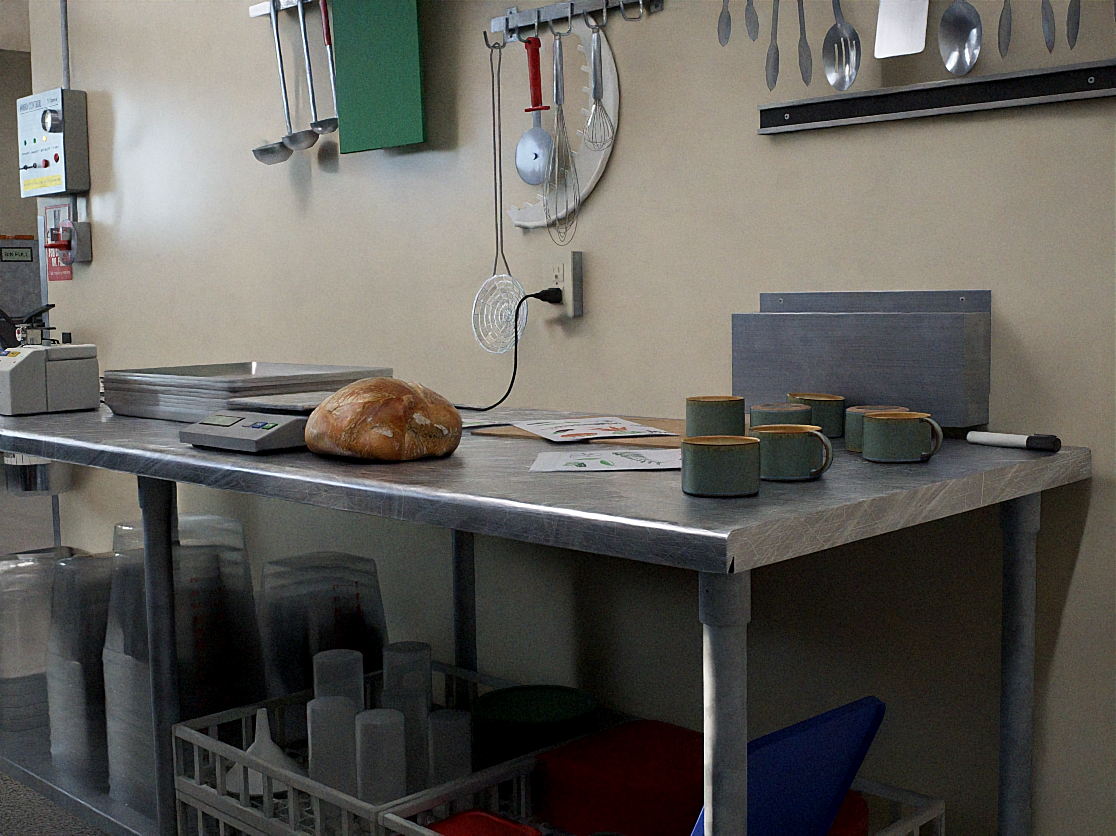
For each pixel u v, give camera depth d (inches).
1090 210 66.42
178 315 129.51
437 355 102.66
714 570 45.86
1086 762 68.73
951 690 73.95
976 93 69.61
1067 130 66.91
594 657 93.30
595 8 87.26
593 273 90.56
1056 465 63.62
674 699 88.39
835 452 66.14
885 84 73.93
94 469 144.60
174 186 128.23
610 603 91.82
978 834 73.41
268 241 117.64
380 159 105.73
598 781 68.62
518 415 89.09
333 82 107.16
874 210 75.06
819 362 74.94
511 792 76.02
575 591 94.12
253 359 120.76
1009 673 66.55
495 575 99.92
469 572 96.07
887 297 74.73
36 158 142.34
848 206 76.22
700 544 46.20
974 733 73.14
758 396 78.08
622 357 89.30
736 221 81.85
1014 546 65.88
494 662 100.77
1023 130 68.54
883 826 77.71
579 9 88.26
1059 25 66.75
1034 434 65.64
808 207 78.12
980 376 70.08
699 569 46.34
